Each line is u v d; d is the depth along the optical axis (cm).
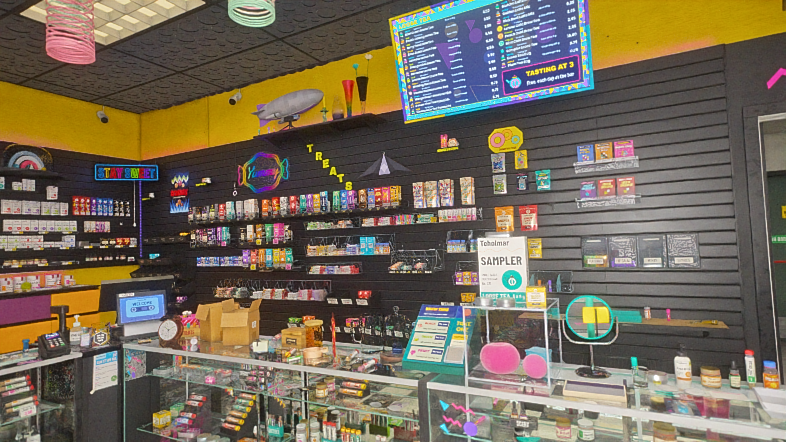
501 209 306.4
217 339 231.2
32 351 226.9
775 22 246.0
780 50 244.6
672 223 264.5
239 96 442.8
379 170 360.0
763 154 257.6
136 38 339.1
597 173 284.4
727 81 253.5
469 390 143.4
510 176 311.0
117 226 492.3
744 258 249.7
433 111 306.7
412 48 302.8
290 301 404.9
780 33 244.8
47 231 425.9
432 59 298.3
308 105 381.8
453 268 329.8
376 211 363.0
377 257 361.6
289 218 407.7
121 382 234.1
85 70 395.6
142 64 387.2
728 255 251.5
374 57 369.6
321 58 385.8
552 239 296.6
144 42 346.8
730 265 251.0
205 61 384.5
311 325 202.0
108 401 229.1
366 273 366.3
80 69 394.0
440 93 301.4
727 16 256.1
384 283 357.9
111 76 410.8
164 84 435.2
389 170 355.5
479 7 277.1
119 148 500.9
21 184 414.2
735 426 110.8
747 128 249.3
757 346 246.3
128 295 252.3
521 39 270.5
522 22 268.0
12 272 409.0
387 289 358.3
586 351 285.3
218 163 454.9
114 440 230.8
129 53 364.4
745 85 251.4
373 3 301.0
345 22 325.8
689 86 262.1
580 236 289.9
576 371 154.7
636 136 275.9
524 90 276.6
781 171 547.3
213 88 449.2
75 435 215.5
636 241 260.0
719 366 252.3
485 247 163.1
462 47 287.5
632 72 276.4
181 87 443.6
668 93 268.4
